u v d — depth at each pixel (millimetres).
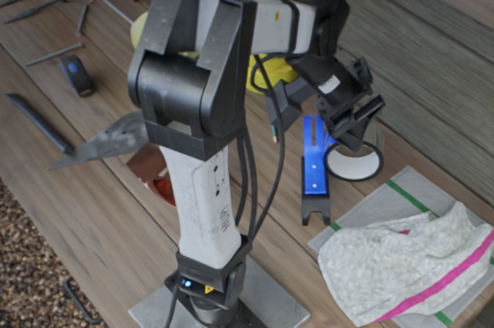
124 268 825
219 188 567
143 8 1212
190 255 638
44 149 958
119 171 937
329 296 812
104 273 819
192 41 488
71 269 821
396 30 871
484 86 796
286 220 889
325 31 654
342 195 924
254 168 580
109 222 873
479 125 851
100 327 1700
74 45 1116
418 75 893
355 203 915
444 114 899
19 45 1122
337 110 782
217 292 701
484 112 826
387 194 928
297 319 768
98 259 833
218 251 618
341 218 895
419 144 999
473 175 932
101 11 1200
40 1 1213
